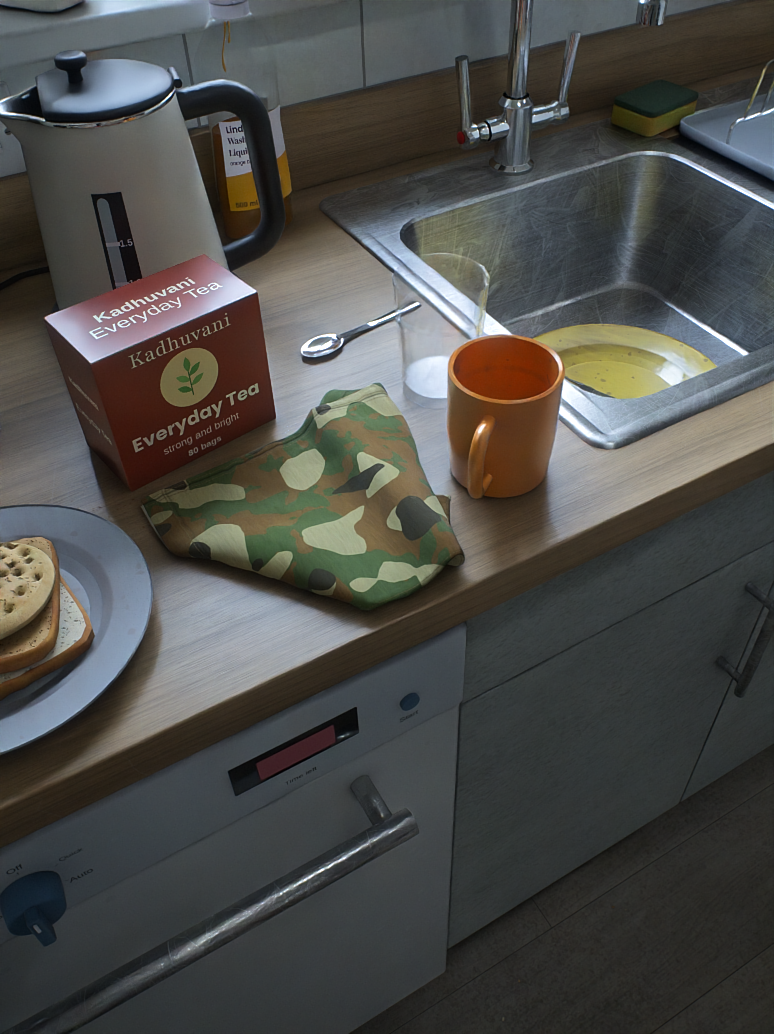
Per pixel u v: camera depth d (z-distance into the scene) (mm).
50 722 521
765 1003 1243
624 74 1173
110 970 706
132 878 638
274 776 640
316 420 700
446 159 1087
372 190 1027
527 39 957
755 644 930
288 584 613
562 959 1290
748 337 1067
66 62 665
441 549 592
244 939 798
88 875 599
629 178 1101
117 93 667
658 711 1010
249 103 729
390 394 761
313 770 665
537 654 768
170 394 656
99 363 602
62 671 559
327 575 594
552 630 755
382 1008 1138
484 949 1302
